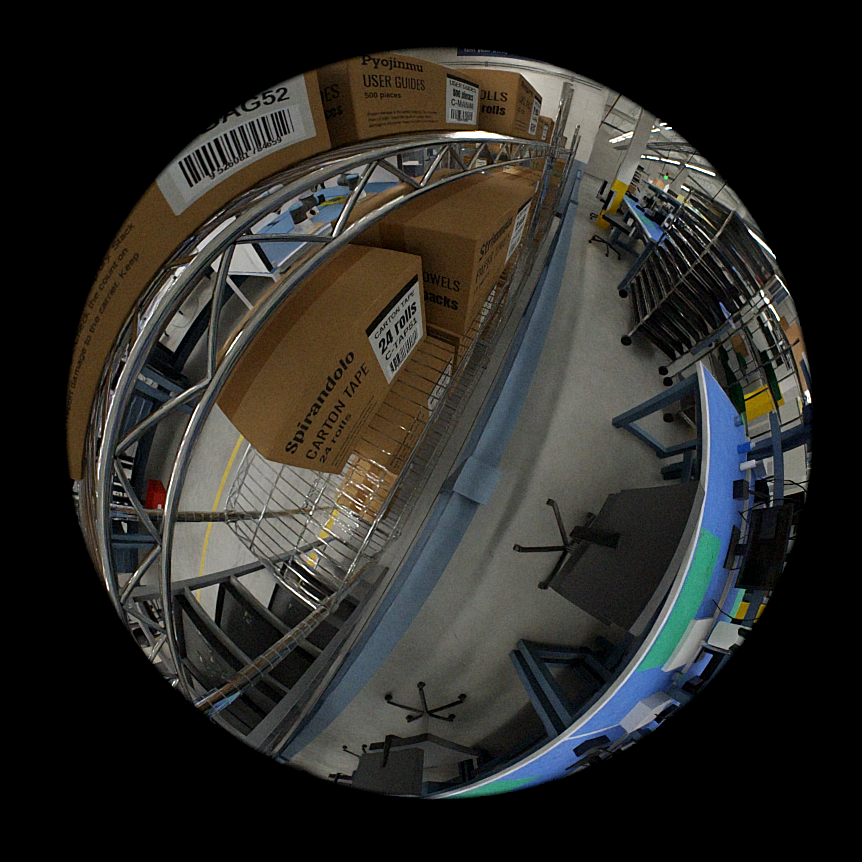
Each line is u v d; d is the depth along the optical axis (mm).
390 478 969
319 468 314
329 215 967
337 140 76
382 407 593
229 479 1276
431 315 462
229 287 1579
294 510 675
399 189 332
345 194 1109
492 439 325
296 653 296
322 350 231
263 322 53
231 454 1334
